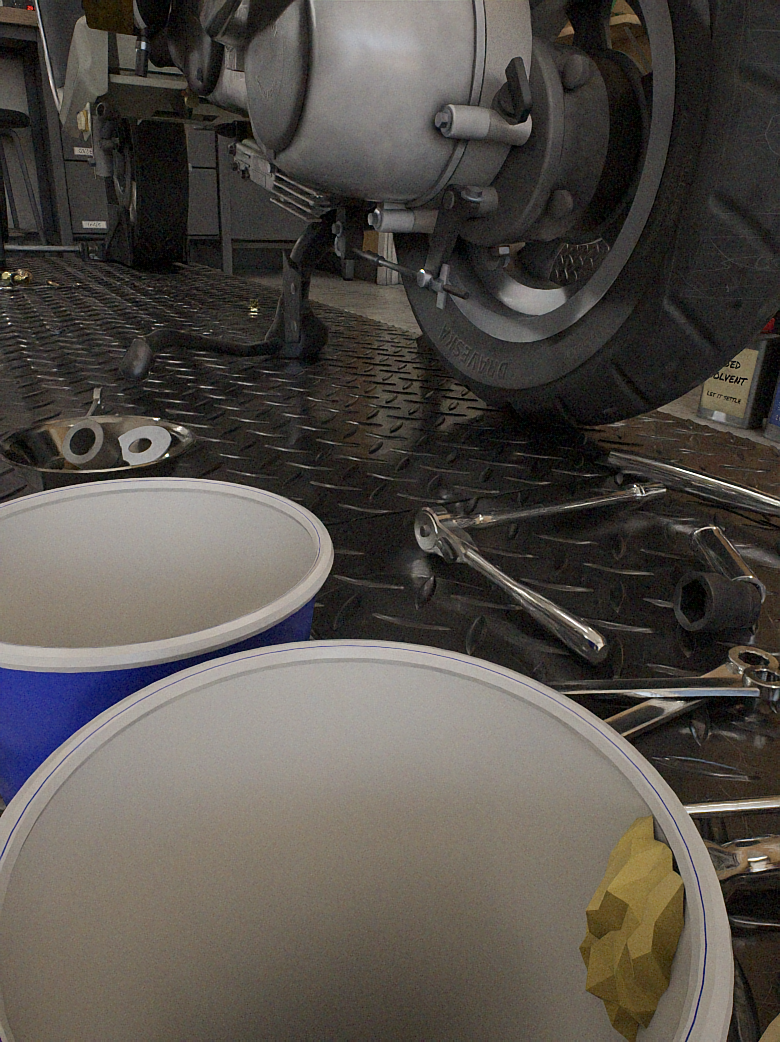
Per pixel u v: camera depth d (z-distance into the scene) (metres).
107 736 0.109
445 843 0.136
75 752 0.104
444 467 0.530
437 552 0.390
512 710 0.124
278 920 0.141
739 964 0.189
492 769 0.129
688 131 0.423
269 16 0.481
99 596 0.203
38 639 0.192
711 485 0.473
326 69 0.453
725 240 0.428
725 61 0.396
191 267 1.827
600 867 0.112
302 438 0.580
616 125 0.520
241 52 0.585
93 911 0.108
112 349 0.872
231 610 0.208
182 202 1.637
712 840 0.226
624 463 0.522
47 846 0.098
